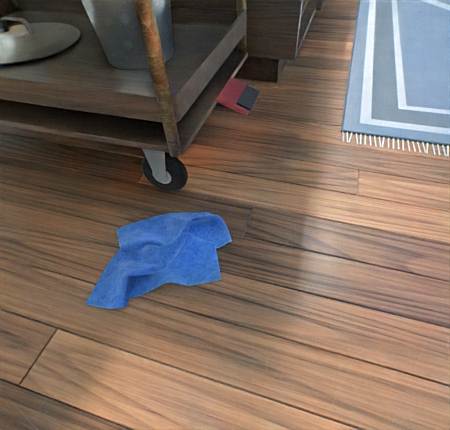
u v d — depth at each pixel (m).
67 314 0.490
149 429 0.386
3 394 0.419
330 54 1.095
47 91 0.516
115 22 0.533
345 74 0.991
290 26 0.823
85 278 0.532
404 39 1.141
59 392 0.418
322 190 0.651
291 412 0.393
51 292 0.517
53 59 0.652
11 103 0.653
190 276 0.525
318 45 1.151
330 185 0.660
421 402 0.396
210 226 0.583
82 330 0.472
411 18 1.278
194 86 0.519
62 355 0.449
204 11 0.736
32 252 0.572
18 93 0.539
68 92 0.504
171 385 0.418
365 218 0.598
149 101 0.470
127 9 0.518
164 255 0.523
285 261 0.541
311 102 0.885
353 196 0.637
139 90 0.548
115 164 0.733
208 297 0.501
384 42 1.131
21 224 0.619
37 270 0.546
